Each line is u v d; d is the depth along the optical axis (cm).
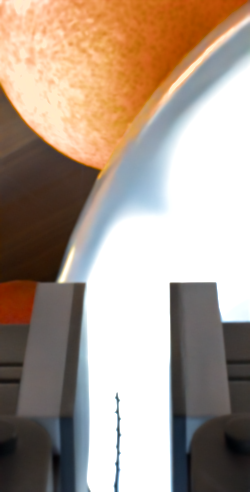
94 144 35.6
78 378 16.8
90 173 42.9
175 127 26.2
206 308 18.1
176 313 18.0
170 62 34.3
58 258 43.7
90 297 26.6
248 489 14.2
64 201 43.3
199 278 24.8
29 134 43.1
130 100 34.5
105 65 34.1
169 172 25.7
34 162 43.3
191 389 16.2
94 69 34.1
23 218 43.7
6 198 43.7
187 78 27.0
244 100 25.2
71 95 34.7
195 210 25.0
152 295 25.4
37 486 14.3
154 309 25.3
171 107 26.8
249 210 24.4
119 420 25.7
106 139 35.4
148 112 27.7
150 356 25.3
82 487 17.5
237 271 24.4
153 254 25.5
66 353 17.1
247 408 16.7
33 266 44.0
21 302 39.4
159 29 34.0
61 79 34.6
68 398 16.1
